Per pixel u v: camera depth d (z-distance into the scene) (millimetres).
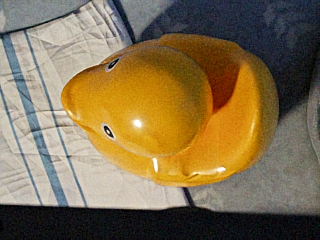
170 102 164
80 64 257
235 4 241
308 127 228
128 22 254
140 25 252
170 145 171
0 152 267
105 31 253
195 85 169
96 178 255
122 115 168
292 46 235
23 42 265
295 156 233
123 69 171
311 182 232
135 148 174
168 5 249
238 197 239
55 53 260
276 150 235
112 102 170
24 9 268
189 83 168
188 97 166
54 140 261
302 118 233
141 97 164
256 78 176
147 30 252
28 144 264
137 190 249
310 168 232
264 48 238
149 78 165
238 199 239
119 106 168
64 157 259
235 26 241
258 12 239
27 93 264
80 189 257
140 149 173
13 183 266
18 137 266
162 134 167
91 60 255
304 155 232
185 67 170
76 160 258
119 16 252
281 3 236
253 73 177
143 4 252
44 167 262
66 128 259
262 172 237
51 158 261
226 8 242
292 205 233
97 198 255
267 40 237
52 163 261
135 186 249
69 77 259
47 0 265
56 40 260
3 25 271
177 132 168
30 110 264
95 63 255
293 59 234
